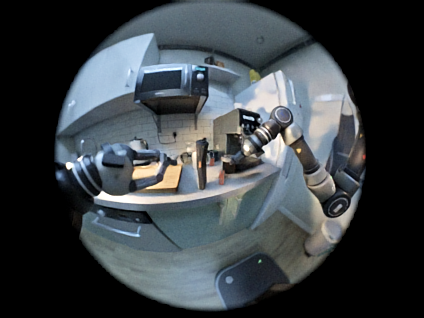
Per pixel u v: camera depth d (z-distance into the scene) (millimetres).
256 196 413
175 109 520
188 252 405
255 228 622
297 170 597
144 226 210
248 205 411
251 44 345
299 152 135
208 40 373
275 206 621
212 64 460
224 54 548
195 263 299
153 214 225
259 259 197
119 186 56
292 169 511
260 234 525
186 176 364
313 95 253
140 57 168
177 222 272
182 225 286
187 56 485
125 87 217
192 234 332
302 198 475
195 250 436
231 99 787
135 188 77
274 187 438
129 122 507
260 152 214
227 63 639
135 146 408
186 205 215
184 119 697
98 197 94
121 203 137
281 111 145
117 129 463
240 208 387
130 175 77
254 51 445
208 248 465
